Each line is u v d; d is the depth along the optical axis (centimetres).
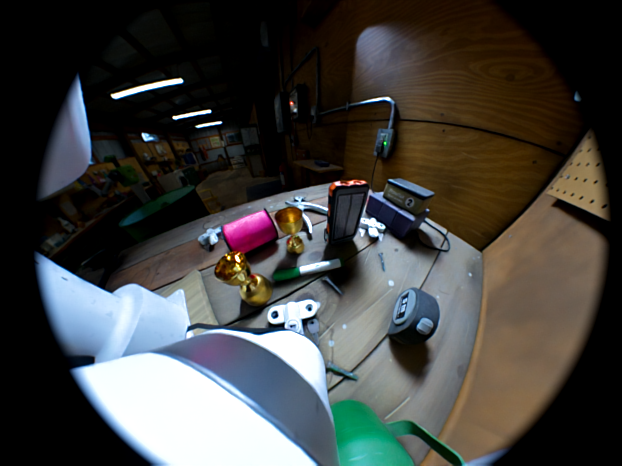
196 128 387.6
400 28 15.1
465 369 7.2
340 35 28.8
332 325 14.1
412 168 38.4
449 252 23.7
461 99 16.8
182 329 9.0
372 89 35.3
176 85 109.7
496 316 8.6
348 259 23.8
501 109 10.8
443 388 6.5
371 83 34.1
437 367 8.5
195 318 11.3
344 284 19.0
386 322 14.0
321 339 12.7
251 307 15.3
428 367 8.8
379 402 7.0
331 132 67.0
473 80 12.2
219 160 497.3
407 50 18.6
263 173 372.3
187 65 85.1
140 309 5.6
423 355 10.0
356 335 13.0
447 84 17.3
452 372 7.5
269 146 348.7
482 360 6.3
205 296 14.6
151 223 40.9
